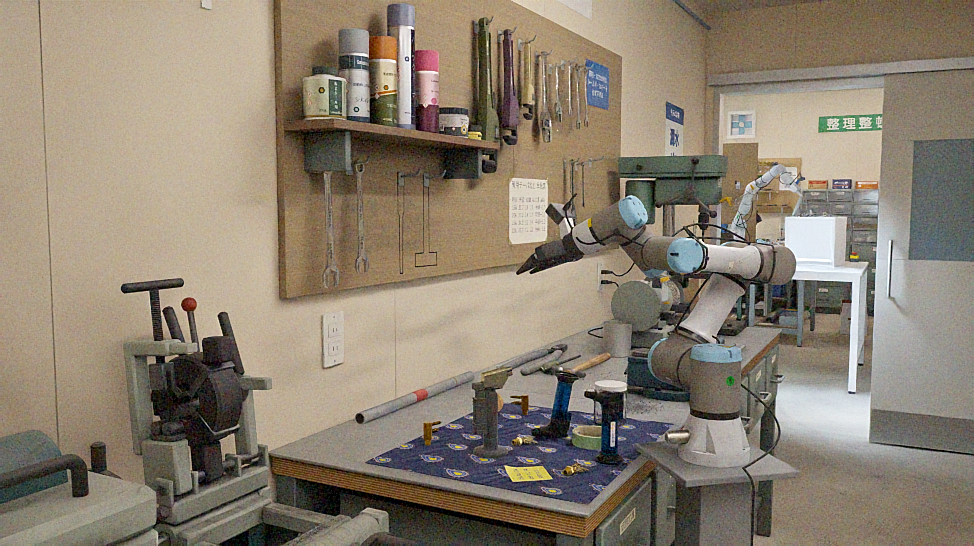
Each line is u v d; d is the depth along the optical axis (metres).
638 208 1.502
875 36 4.420
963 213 4.259
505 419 1.874
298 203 1.654
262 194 1.592
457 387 2.203
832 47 4.526
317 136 1.641
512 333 2.627
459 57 2.208
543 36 2.694
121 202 1.308
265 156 1.595
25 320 1.173
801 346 7.604
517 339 2.662
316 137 1.643
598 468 1.526
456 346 2.303
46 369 1.205
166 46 1.373
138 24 1.322
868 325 8.965
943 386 4.351
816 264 6.193
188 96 1.420
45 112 1.187
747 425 2.390
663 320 2.708
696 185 3.135
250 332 1.578
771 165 10.393
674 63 4.231
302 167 1.660
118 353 1.315
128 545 0.850
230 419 1.266
